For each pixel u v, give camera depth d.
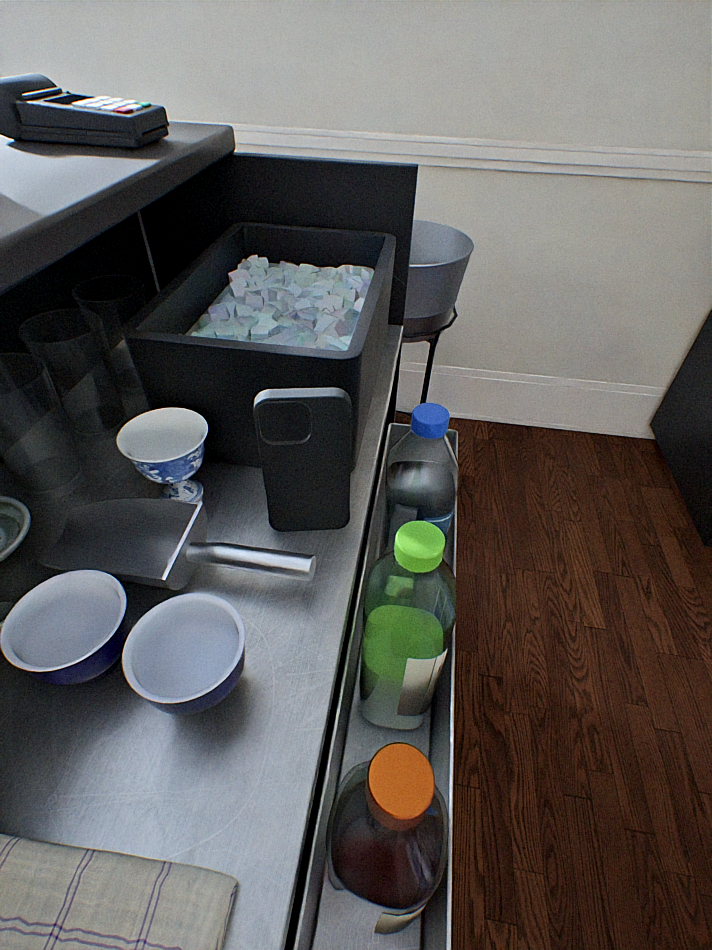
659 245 1.505
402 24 1.260
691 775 1.089
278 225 0.686
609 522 1.622
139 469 0.455
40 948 0.264
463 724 1.152
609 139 1.353
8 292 0.537
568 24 1.216
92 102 0.541
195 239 0.764
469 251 1.263
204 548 0.420
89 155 0.518
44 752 0.339
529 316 1.708
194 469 0.471
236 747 0.344
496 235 1.553
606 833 1.008
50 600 0.370
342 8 1.257
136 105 0.547
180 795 0.322
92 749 0.341
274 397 0.378
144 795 0.322
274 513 0.464
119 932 0.268
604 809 1.038
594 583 1.447
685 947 0.891
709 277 1.544
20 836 0.305
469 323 1.757
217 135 0.627
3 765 0.333
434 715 0.538
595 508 1.666
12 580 0.437
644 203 1.439
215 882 0.280
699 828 1.019
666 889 0.948
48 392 0.612
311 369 0.445
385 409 0.637
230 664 0.323
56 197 0.409
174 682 0.349
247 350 0.441
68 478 0.530
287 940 0.526
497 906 0.922
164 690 0.341
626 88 1.279
